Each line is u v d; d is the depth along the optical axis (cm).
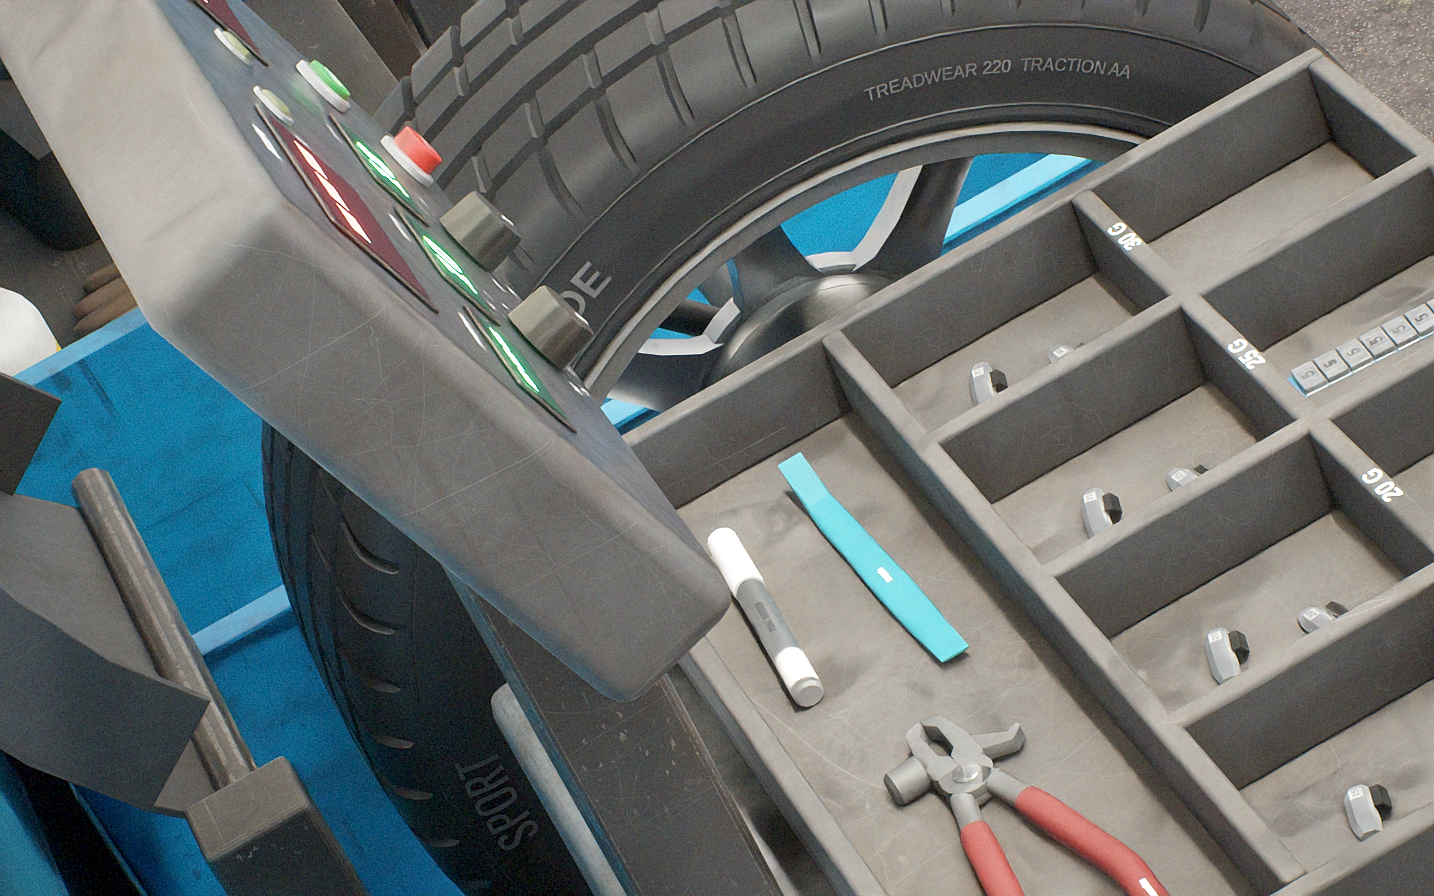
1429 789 177.1
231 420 312.9
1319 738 181.3
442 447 150.9
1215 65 217.0
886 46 209.6
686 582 157.6
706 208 210.0
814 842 183.6
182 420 311.4
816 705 196.3
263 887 211.8
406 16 447.8
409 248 162.0
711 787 184.2
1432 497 191.3
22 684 207.7
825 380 211.4
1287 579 190.7
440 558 153.6
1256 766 180.8
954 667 194.7
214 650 272.0
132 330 306.4
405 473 150.9
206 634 273.3
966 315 212.5
